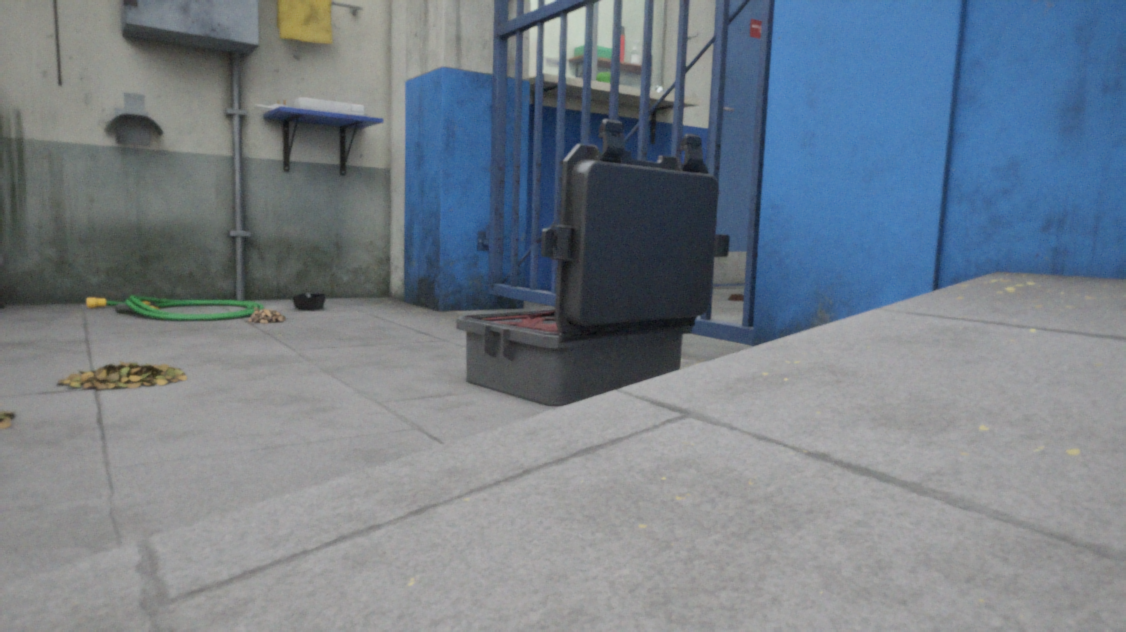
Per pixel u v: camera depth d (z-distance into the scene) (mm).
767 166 1451
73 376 1443
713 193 1507
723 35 1779
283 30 2839
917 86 1194
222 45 2704
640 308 1403
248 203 2910
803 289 1388
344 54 3045
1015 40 1085
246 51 2783
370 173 3154
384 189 3194
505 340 1412
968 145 1142
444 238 2765
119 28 2630
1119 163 985
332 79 3030
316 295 2777
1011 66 1090
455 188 2767
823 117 1341
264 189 2936
